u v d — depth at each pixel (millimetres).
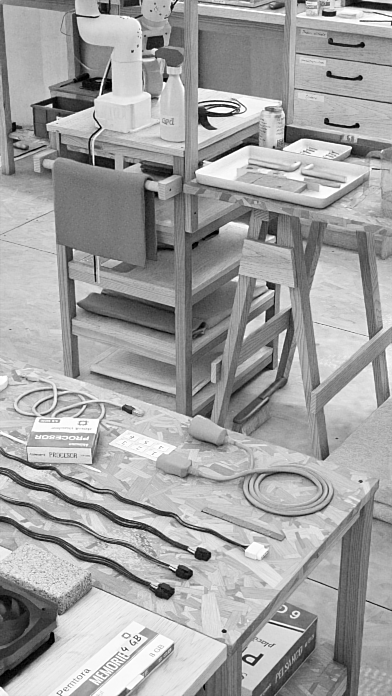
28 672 1291
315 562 1565
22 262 4415
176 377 3169
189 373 3162
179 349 3122
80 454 1705
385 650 2472
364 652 2466
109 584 1462
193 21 2709
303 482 1669
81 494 1643
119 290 3169
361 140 2983
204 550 1505
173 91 2862
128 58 2948
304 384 2951
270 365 3621
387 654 2461
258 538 1548
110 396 1899
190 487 1658
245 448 1730
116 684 1252
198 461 1720
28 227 4751
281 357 3462
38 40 5712
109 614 1380
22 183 5254
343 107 4252
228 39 5112
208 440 1753
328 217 2612
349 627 1774
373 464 2950
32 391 1908
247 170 2824
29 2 4895
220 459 1725
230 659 1377
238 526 1573
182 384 3167
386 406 3217
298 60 4278
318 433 2990
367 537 1708
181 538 1549
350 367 3074
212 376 3088
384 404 3228
